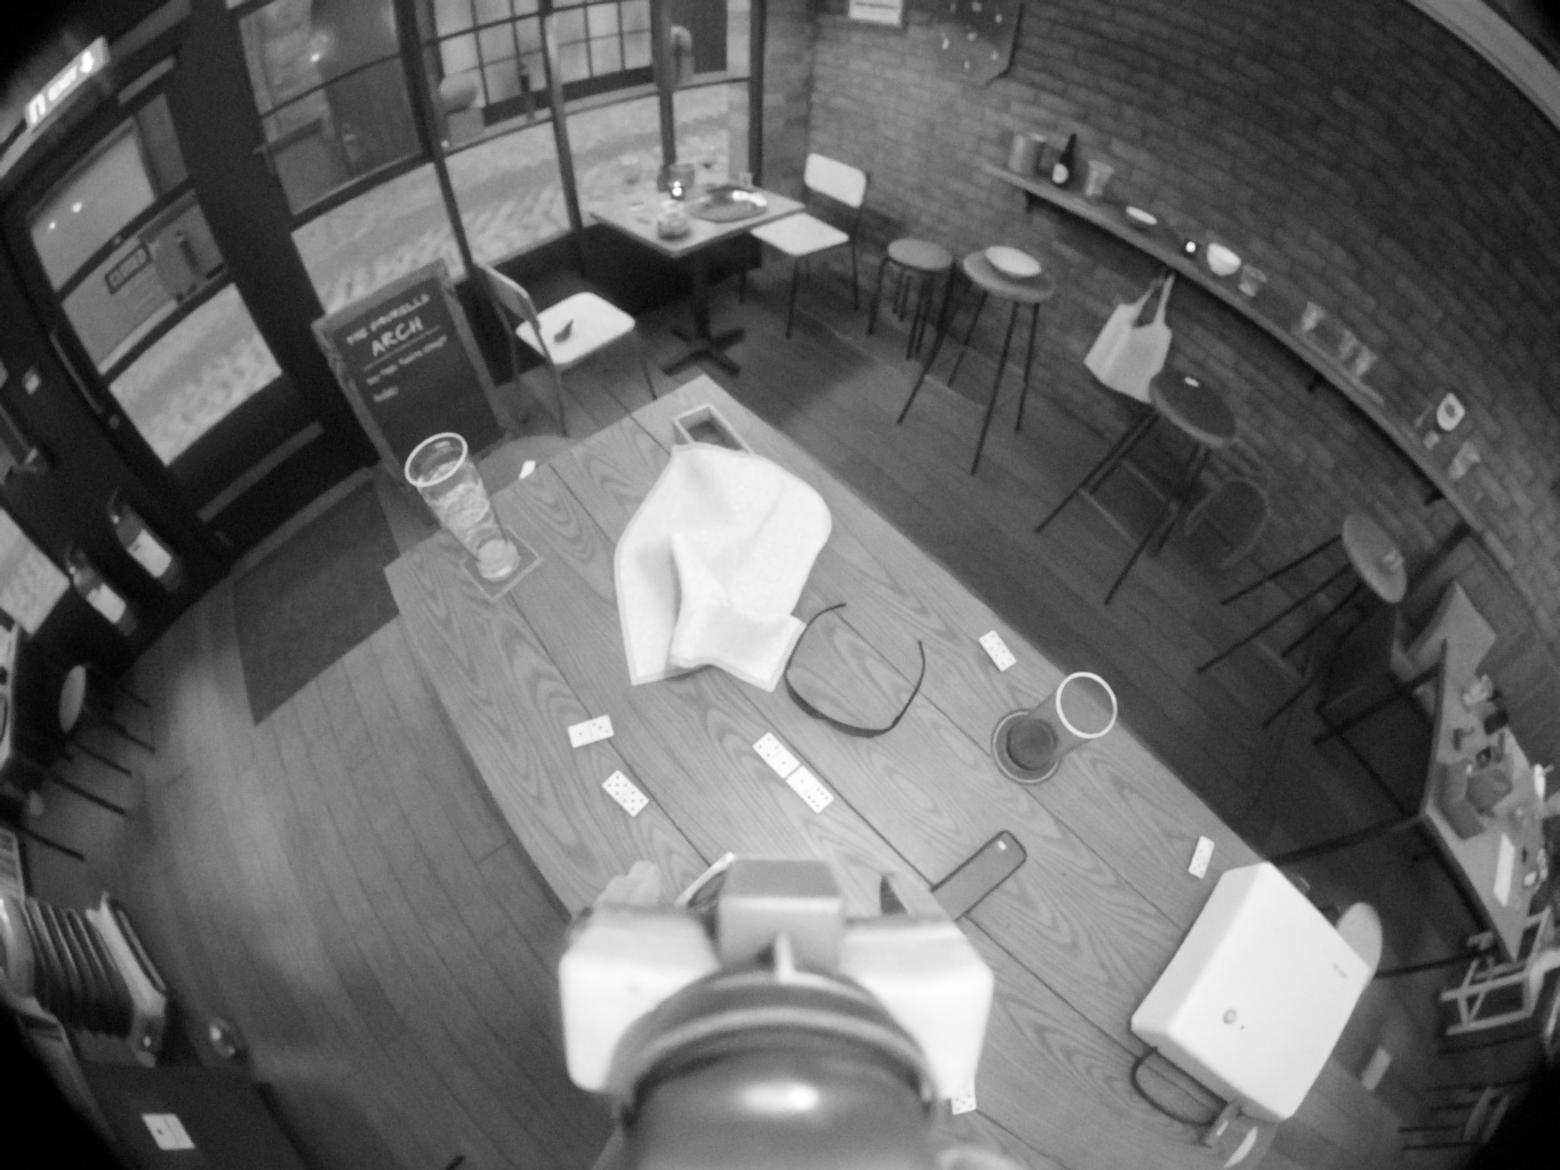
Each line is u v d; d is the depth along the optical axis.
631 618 0.665
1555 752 0.646
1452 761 0.725
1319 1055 0.247
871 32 1.867
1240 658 1.741
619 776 0.549
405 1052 0.887
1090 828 0.534
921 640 0.667
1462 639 1.057
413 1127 0.728
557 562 0.705
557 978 1.123
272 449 1.670
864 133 2.298
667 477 0.793
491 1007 1.039
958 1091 0.101
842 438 2.263
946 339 2.724
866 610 0.687
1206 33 0.972
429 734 1.480
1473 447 0.937
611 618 0.664
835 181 2.322
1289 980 0.320
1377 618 1.475
